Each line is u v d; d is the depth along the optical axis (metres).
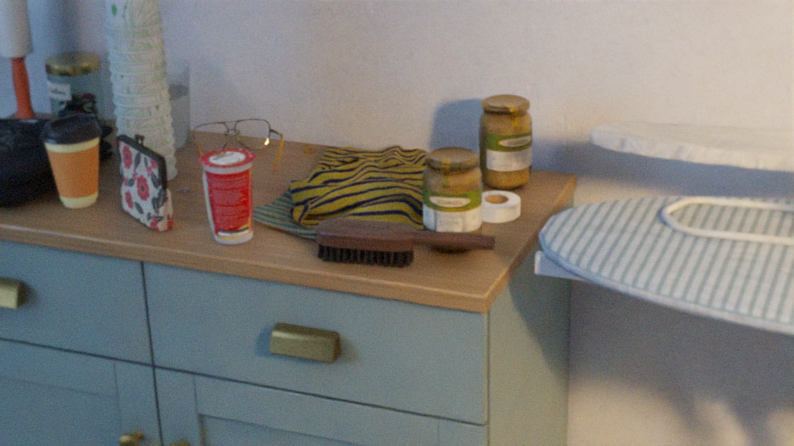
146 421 1.929
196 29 2.152
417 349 1.718
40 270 1.893
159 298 1.836
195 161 2.076
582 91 1.962
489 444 1.756
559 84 1.970
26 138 2.003
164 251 1.790
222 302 1.800
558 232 1.662
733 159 1.602
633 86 1.932
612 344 2.100
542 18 1.942
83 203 1.920
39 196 1.963
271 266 1.738
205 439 1.911
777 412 2.043
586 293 2.082
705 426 2.096
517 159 1.909
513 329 1.792
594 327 2.100
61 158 1.880
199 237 1.819
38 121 2.067
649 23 1.889
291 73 2.121
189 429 1.905
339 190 1.848
